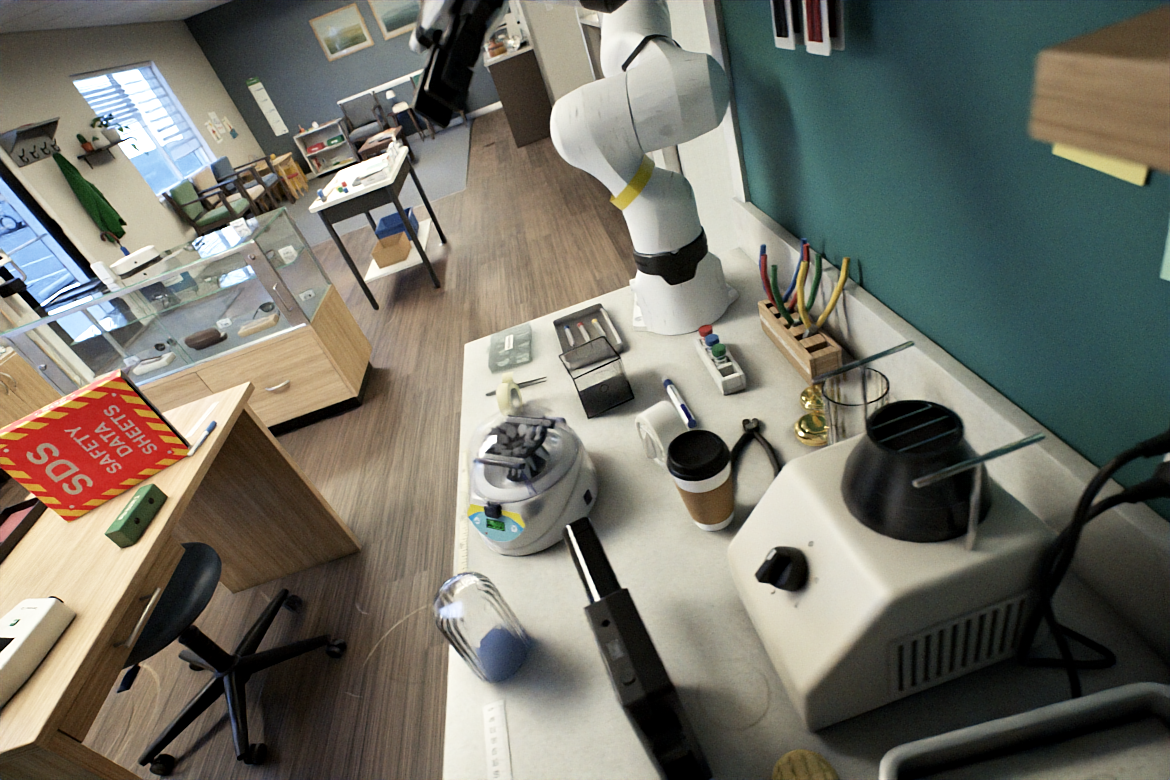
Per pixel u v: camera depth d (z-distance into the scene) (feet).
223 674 5.877
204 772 5.581
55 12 17.199
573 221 14.363
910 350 2.161
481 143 25.519
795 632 1.491
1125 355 1.362
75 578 4.228
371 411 10.033
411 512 7.640
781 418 2.526
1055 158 1.366
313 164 30.945
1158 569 1.383
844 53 2.062
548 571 2.260
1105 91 0.488
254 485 6.591
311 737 5.529
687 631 1.900
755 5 2.613
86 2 17.428
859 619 1.334
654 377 3.035
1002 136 1.497
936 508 1.313
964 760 1.166
